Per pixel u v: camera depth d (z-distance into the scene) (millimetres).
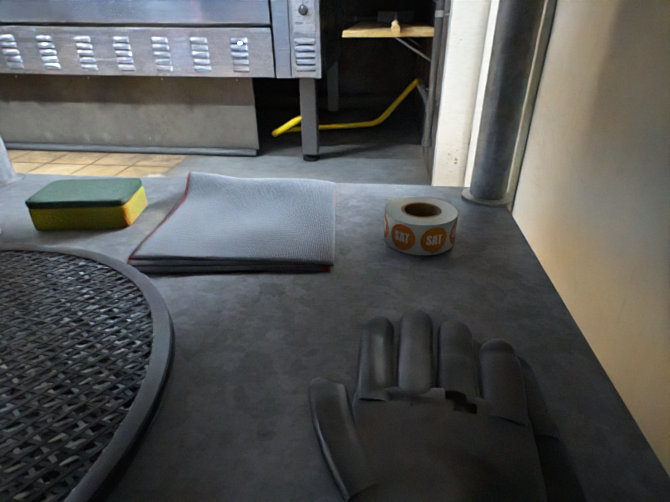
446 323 290
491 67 439
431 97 1535
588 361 277
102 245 417
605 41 416
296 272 372
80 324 289
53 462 206
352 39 2967
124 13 1746
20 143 2209
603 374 268
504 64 426
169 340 272
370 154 2124
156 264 376
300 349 288
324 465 216
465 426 217
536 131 587
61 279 338
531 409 236
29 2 1764
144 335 283
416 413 224
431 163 1755
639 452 222
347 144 2281
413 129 2544
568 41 499
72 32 1804
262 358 281
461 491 187
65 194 445
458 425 218
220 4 1694
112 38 1794
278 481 209
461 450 206
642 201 345
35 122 2164
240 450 223
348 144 2281
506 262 384
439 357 265
